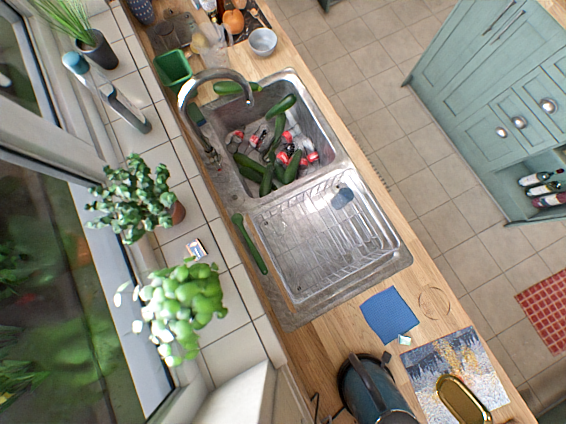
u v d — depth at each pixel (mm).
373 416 487
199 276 400
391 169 1772
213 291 406
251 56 920
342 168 816
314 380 675
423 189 1735
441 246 1643
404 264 737
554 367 1473
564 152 1221
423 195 1725
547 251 1626
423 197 1722
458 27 1349
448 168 1768
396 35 2038
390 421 464
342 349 691
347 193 795
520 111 1266
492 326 1528
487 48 1263
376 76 1952
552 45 1040
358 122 1862
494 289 1577
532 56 1116
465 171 1761
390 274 731
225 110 904
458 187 1734
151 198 455
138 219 430
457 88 1517
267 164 1002
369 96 1911
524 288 1576
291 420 450
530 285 1580
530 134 1274
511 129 1339
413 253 748
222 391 490
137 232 439
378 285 729
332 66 1979
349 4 2119
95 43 649
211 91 889
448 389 662
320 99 874
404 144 1815
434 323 703
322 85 1940
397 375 675
